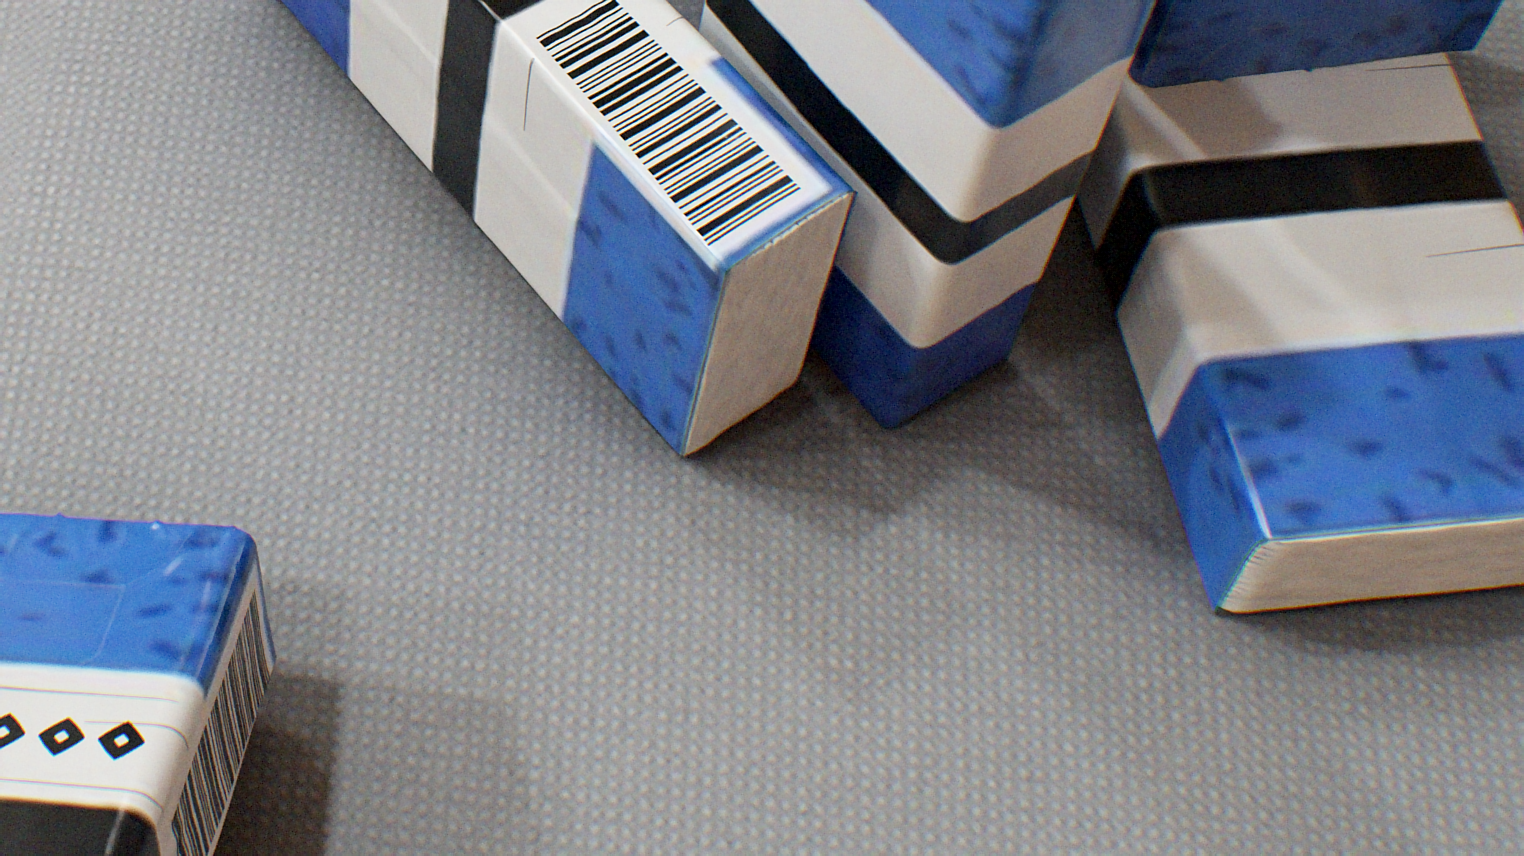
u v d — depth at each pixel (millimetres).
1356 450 400
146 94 464
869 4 375
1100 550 417
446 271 444
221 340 436
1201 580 414
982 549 417
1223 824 393
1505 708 403
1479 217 423
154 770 348
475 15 410
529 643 407
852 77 388
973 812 393
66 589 376
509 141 420
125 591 374
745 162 392
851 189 390
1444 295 415
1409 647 408
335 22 456
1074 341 438
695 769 396
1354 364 408
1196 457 413
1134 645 408
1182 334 414
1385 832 392
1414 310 413
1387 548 396
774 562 415
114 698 358
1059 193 395
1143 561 416
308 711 401
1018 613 411
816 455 426
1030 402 431
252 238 447
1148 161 429
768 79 409
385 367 434
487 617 410
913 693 403
